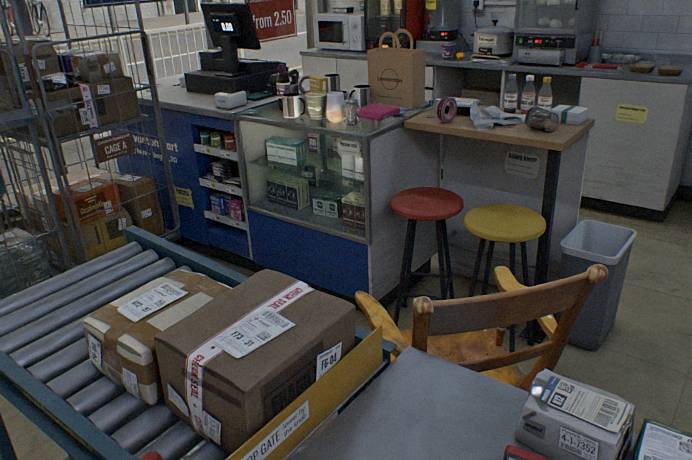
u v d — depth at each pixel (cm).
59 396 108.2
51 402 102.3
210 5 298.3
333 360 100.8
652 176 340.7
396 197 243.8
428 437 98.0
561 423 89.0
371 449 96.2
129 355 100.8
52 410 100.6
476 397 106.4
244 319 99.1
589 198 374.9
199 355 91.2
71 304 132.0
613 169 352.6
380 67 268.0
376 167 243.5
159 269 147.4
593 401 92.2
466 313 127.2
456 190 288.5
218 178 304.7
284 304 103.2
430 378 111.7
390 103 271.7
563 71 349.6
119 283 140.1
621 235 245.9
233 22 291.1
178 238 321.9
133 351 99.9
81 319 126.9
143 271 145.1
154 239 156.7
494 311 128.8
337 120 248.7
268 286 108.6
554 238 266.2
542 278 241.1
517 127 232.0
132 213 305.2
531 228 211.4
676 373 228.9
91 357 110.2
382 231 259.2
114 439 97.3
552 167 221.6
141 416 101.8
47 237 303.9
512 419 101.0
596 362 236.9
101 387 108.3
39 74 240.5
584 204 378.3
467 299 125.1
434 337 187.6
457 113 253.7
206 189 317.0
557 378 97.4
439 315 126.5
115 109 280.3
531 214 222.6
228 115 276.7
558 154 219.1
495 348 179.3
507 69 369.7
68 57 286.3
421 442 97.1
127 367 102.1
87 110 269.2
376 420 102.1
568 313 141.0
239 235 314.4
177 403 96.5
